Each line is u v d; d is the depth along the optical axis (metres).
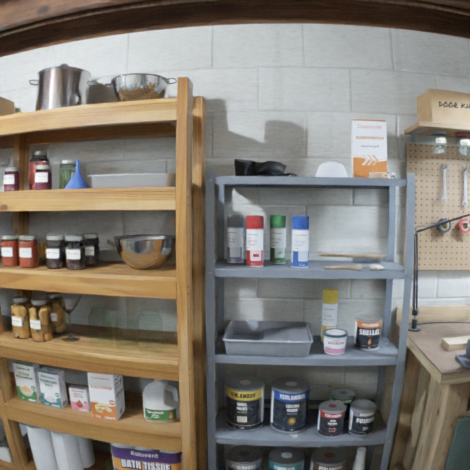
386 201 1.712
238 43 1.737
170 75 1.782
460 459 1.175
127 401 1.778
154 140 1.812
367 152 1.568
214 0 1.850
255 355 1.538
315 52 1.701
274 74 1.730
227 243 1.688
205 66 1.761
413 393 1.684
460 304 1.701
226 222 1.799
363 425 1.520
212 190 1.493
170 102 1.412
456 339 1.359
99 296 1.895
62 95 1.537
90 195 1.469
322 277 1.472
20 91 1.881
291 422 1.588
